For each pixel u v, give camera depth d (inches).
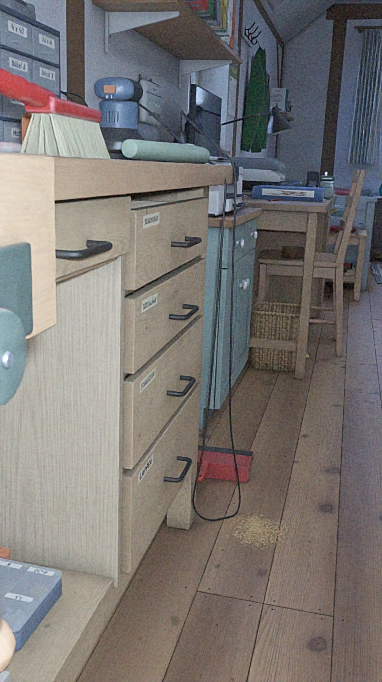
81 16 75.40
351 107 260.77
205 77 161.57
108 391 38.91
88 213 30.01
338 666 47.02
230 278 85.17
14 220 13.63
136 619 51.02
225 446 83.21
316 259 124.06
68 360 39.03
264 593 54.75
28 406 40.46
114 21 82.26
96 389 39.06
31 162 14.10
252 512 67.53
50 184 15.09
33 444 41.05
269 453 81.67
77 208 28.75
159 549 60.40
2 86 23.04
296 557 60.04
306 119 265.81
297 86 263.56
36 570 39.79
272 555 60.18
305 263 105.91
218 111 121.73
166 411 47.85
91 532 41.64
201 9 83.19
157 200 57.20
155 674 45.61
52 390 39.78
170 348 47.19
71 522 41.81
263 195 115.70
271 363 115.02
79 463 40.60
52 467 41.14
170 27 89.85
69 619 38.10
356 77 254.03
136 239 37.18
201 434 86.59
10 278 13.16
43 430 40.63
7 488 42.33
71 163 24.90
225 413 94.32
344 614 52.57
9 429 41.20
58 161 23.80
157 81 105.75
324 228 144.29
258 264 149.59
